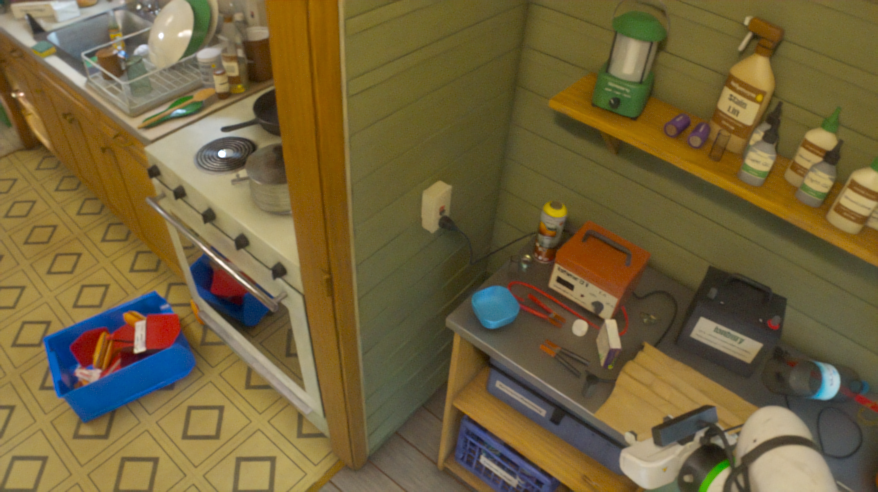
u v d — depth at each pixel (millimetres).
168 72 2029
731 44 1085
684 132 1163
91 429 1947
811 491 588
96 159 2360
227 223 1519
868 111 974
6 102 2939
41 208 2799
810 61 997
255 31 1974
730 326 1205
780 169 1092
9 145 3199
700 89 1180
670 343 1328
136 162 1979
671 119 1198
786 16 988
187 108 1843
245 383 2150
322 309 1365
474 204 1652
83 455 1872
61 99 2287
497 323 1301
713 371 1273
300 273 1373
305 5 839
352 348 1469
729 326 1207
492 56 1336
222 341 2283
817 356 1305
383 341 1606
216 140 1704
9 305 2325
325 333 1430
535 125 1530
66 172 3028
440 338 1953
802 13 966
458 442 1815
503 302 1382
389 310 1543
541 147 1556
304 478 1895
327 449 1980
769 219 1223
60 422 1953
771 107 1093
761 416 727
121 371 1933
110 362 2113
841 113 1009
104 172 2371
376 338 1571
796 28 987
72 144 2542
